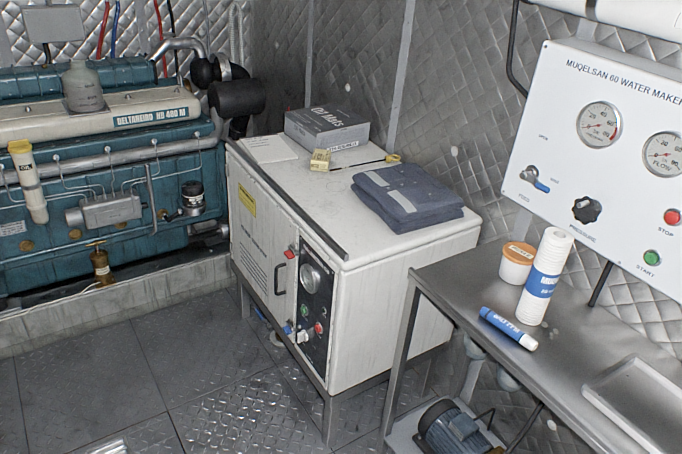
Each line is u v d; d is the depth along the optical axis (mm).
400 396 2064
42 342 2118
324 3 2070
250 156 1820
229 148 1876
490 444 1626
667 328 1208
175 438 1839
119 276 2218
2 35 2150
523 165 1292
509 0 1347
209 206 2394
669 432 1028
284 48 2446
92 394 1962
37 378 2002
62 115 1928
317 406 1995
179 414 1920
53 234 2060
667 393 1110
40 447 1772
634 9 993
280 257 1713
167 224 2321
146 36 2454
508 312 1292
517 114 1415
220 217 2609
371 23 1851
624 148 1065
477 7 1440
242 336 2264
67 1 2214
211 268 2406
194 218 2383
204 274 2402
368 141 2001
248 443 1844
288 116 1934
